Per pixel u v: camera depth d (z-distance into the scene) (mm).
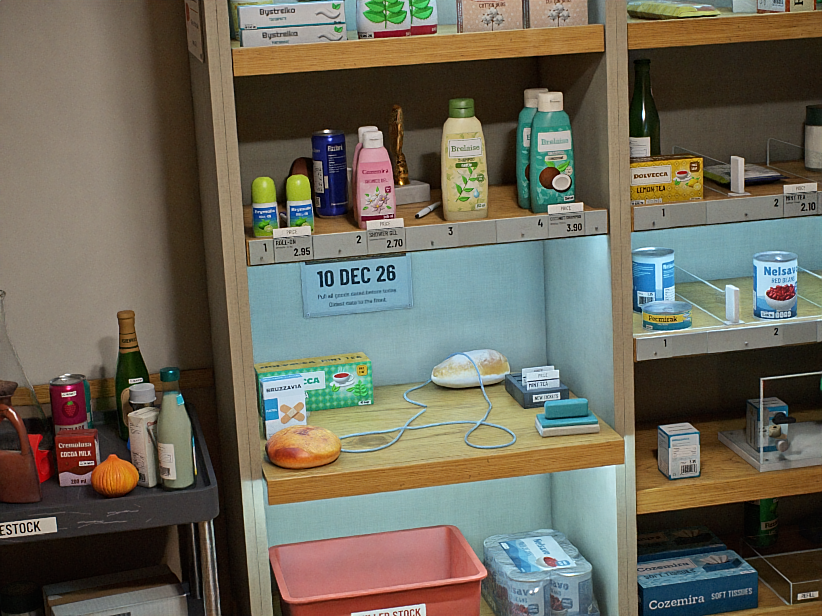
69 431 2682
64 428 2746
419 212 2783
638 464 3013
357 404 3014
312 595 3079
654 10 2826
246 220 2850
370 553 3089
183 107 2965
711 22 2685
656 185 2786
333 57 2573
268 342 3072
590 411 2836
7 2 2864
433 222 2679
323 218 2829
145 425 2620
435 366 3100
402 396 3061
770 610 2954
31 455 2592
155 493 2549
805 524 3297
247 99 2965
